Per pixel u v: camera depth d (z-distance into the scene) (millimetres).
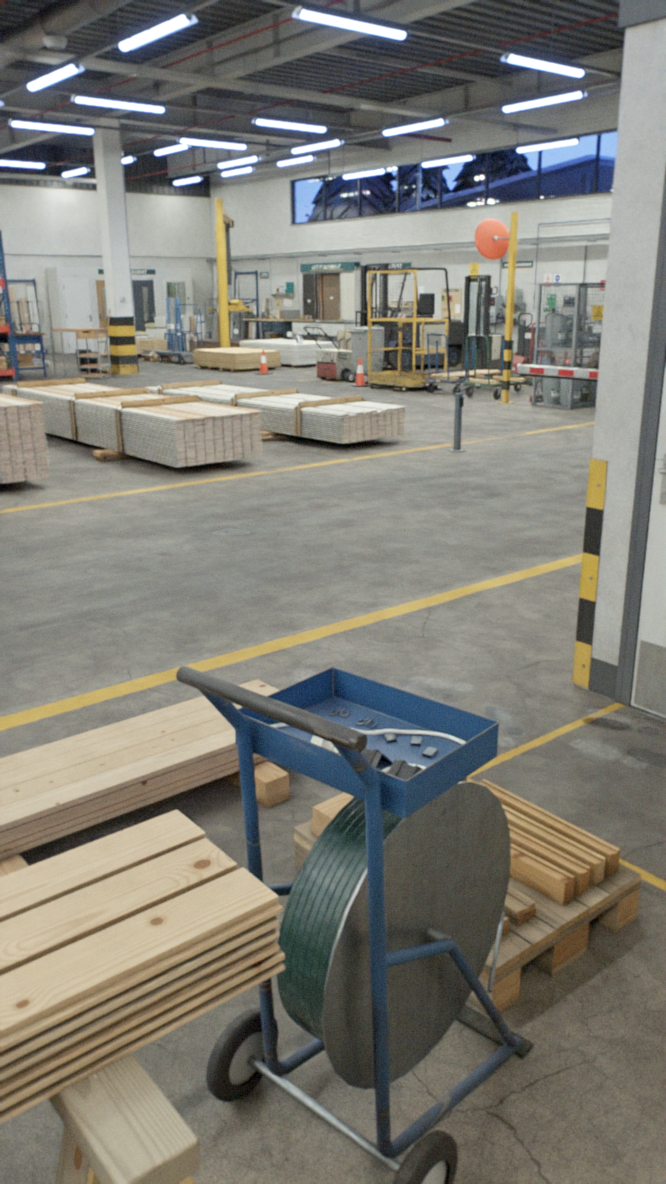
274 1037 1910
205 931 1162
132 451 9500
